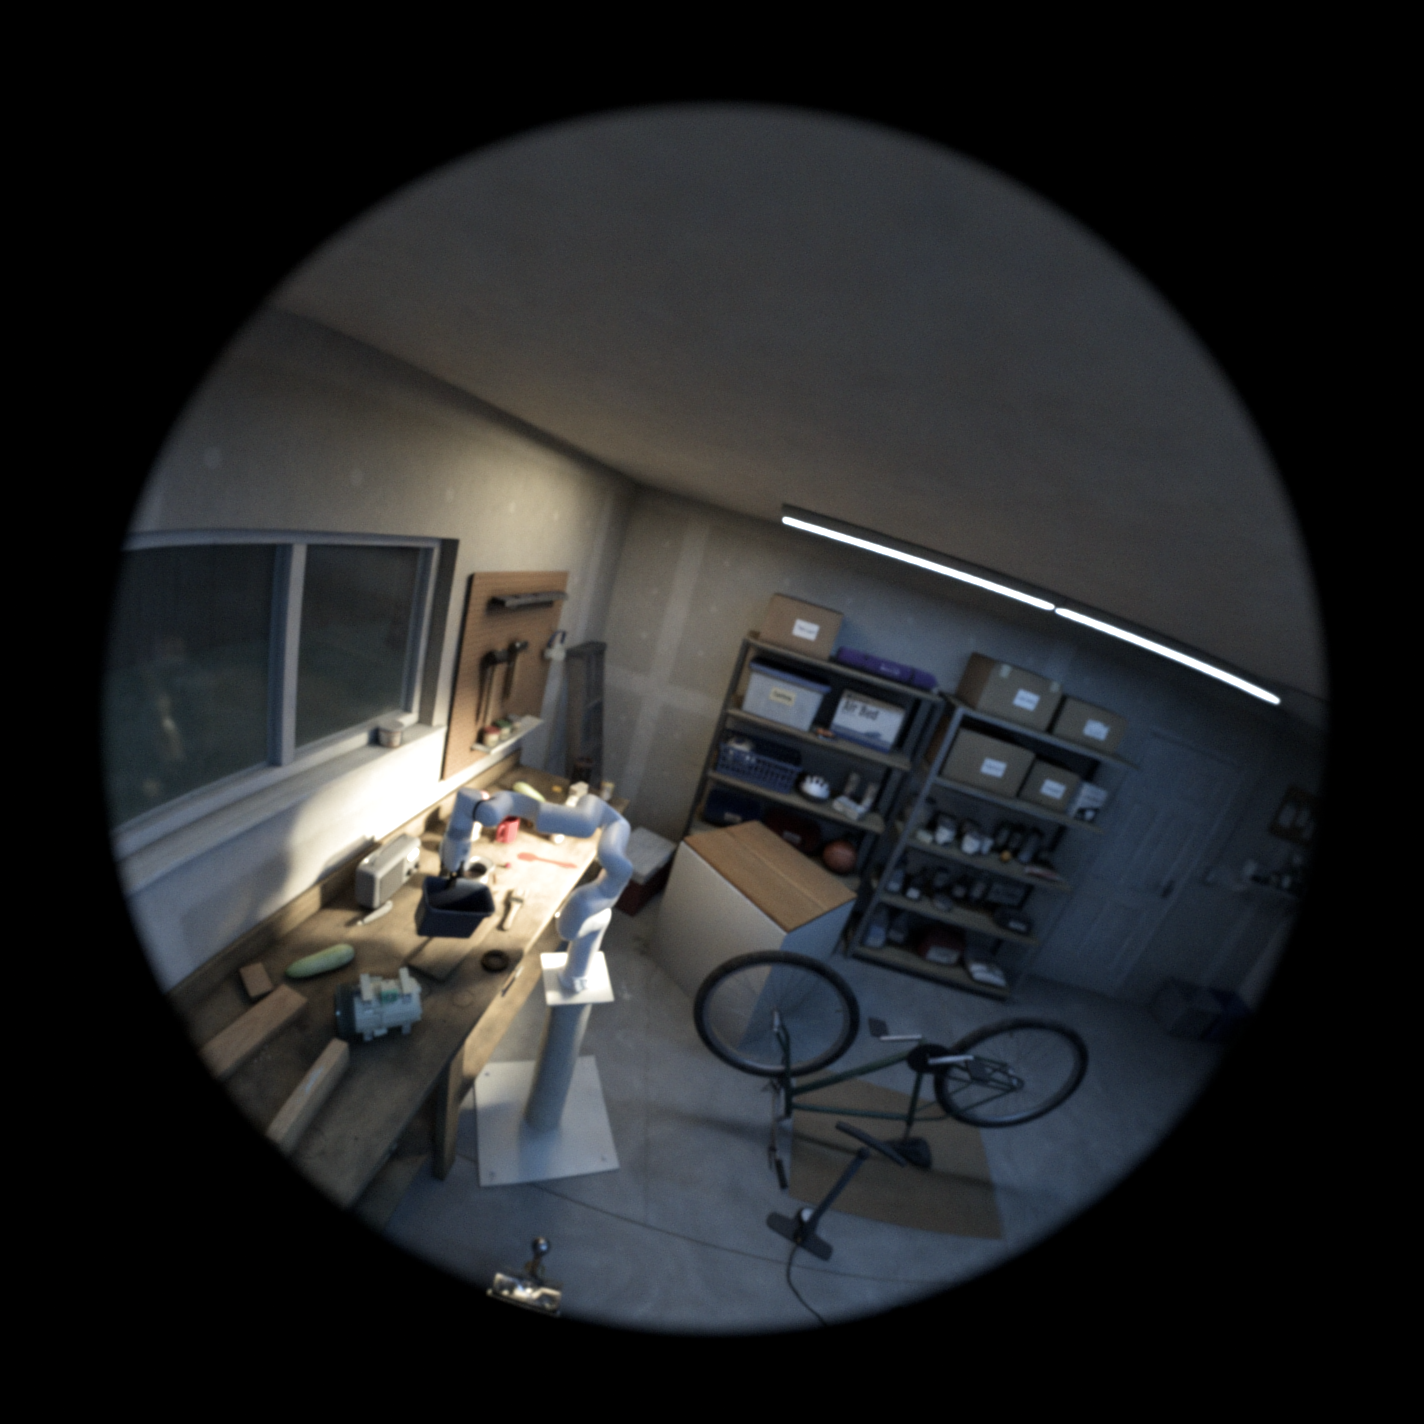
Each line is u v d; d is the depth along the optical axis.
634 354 0.785
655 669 3.655
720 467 1.708
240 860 1.219
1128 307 0.300
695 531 3.380
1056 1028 1.949
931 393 0.599
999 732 3.363
